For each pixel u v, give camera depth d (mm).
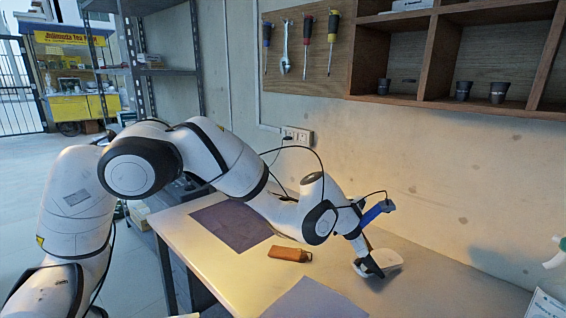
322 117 1089
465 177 772
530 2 451
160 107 2299
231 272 764
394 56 830
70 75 5726
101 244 509
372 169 981
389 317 631
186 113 1968
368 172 996
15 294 452
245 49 1334
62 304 460
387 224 988
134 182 397
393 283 733
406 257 837
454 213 815
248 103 1416
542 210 668
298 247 876
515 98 652
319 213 603
